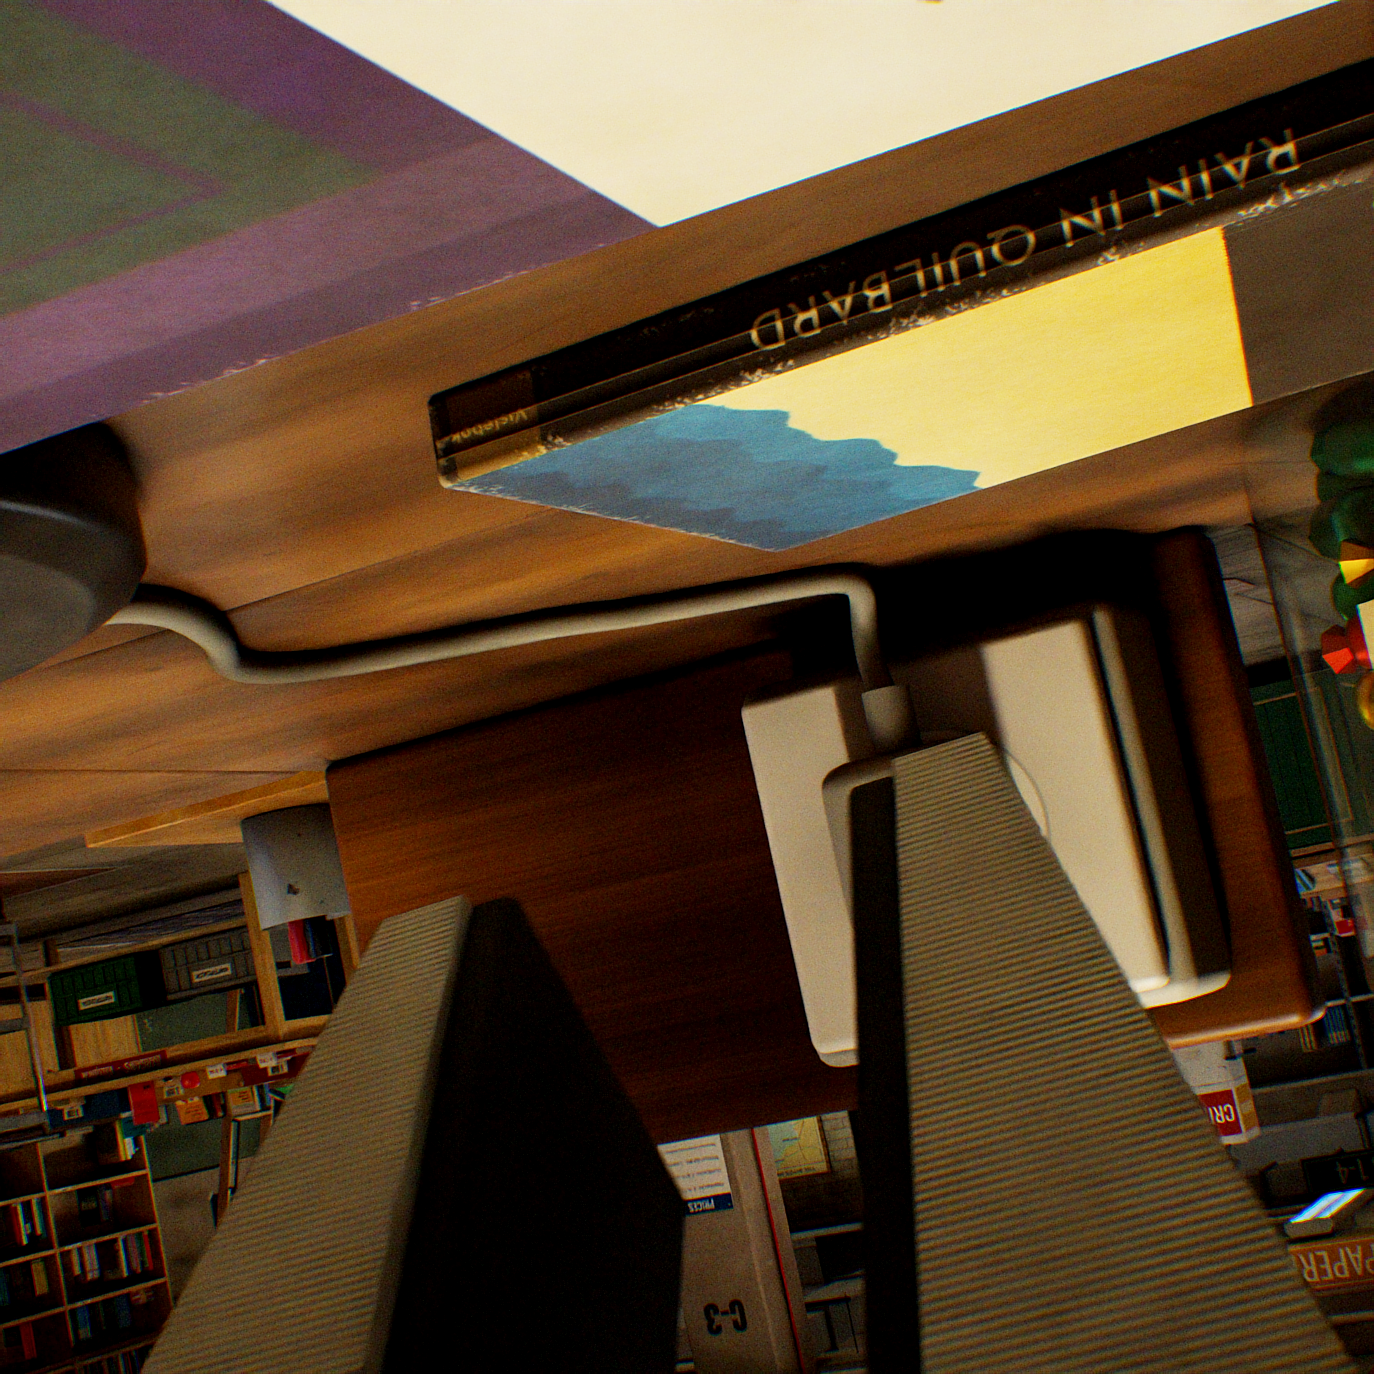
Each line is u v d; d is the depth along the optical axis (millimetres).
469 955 90
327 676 512
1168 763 561
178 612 426
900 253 307
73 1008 10944
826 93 173
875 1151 73
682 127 174
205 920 12277
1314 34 269
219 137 160
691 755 634
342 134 163
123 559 332
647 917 638
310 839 2100
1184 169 290
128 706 532
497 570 468
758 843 625
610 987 642
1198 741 577
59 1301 13720
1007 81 177
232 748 622
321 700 577
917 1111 72
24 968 12985
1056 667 542
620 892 642
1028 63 174
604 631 562
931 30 165
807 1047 618
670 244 296
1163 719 567
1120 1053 71
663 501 375
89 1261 14053
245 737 609
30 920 10495
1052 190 298
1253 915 570
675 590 528
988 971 76
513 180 178
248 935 10514
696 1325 10642
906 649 569
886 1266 69
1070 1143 69
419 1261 77
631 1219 93
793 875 568
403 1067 85
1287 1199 18840
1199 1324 61
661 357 322
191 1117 11031
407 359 320
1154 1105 68
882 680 544
